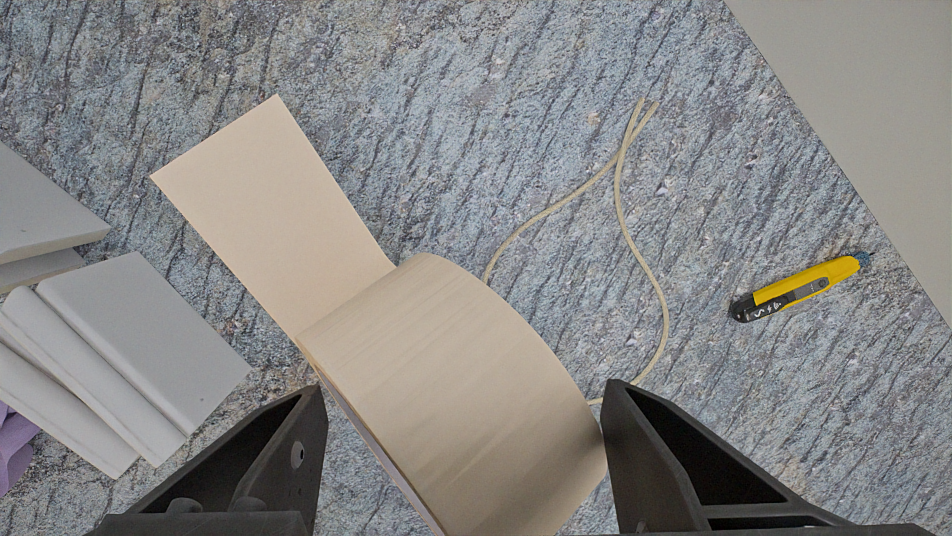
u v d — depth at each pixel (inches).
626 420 4.16
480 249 19.05
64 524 20.78
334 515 21.27
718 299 19.95
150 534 2.16
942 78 12.73
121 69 17.08
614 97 18.06
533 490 4.40
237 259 5.99
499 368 4.45
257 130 5.88
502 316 4.69
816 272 19.20
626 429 4.16
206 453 3.81
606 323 19.94
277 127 6.00
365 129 17.90
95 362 13.73
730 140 18.59
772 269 19.78
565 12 17.36
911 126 14.70
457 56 17.51
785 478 21.94
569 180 18.64
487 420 4.26
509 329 4.63
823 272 19.12
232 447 3.97
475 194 18.59
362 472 20.88
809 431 21.48
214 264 18.69
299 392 4.51
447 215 18.71
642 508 3.80
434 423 4.15
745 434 21.35
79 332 14.17
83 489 20.46
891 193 17.62
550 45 17.57
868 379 21.07
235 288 18.93
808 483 22.06
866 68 14.52
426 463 4.02
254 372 19.70
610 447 4.64
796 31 15.73
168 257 18.56
